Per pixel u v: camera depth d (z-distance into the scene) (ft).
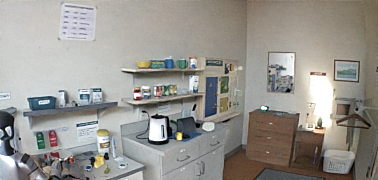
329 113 10.649
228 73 10.481
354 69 9.727
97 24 5.496
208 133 7.106
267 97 12.728
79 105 4.867
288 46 11.874
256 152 11.629
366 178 5.499
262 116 11.404
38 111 3.748
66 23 4.719
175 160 5.933
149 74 7.240
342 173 9.048
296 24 11.513
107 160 5.097
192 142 6.306
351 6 9.552
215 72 9.735
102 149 5.332
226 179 9.710
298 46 11.541
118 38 6.128
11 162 2.282
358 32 9.476
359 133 9.597
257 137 11.586
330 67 10.556
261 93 12.932
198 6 9.150
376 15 6.084
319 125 10.370
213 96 9.771
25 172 2.406
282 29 12.007
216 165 7.886
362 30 9.325
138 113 6.902
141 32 6.820
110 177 4.254
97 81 5.660
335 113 9.396
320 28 10.736
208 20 9.822
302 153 11.335
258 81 13.012
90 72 5.459
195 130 7.199
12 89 3.646
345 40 9.960
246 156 12.040
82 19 5.089
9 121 2.457
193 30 8.989
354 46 9.681
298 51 11.559
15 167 2.311
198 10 9.170
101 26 5.610
